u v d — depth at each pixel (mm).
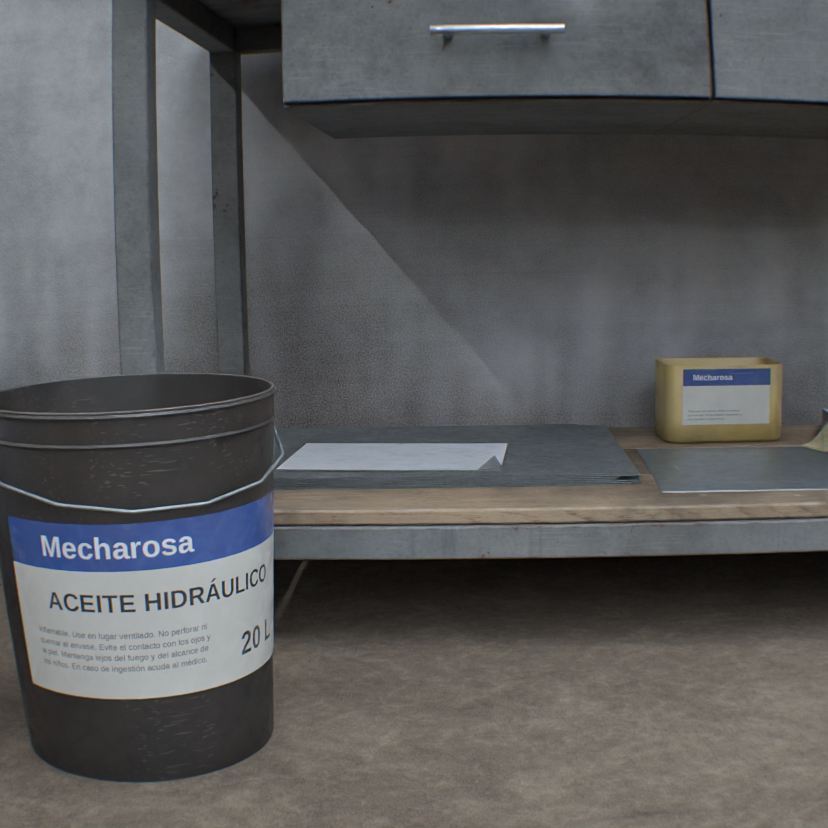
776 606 1597
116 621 1086
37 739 1167
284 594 1739
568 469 1589
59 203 2090
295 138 2042
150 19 1388
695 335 2047
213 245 2083
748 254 2016
